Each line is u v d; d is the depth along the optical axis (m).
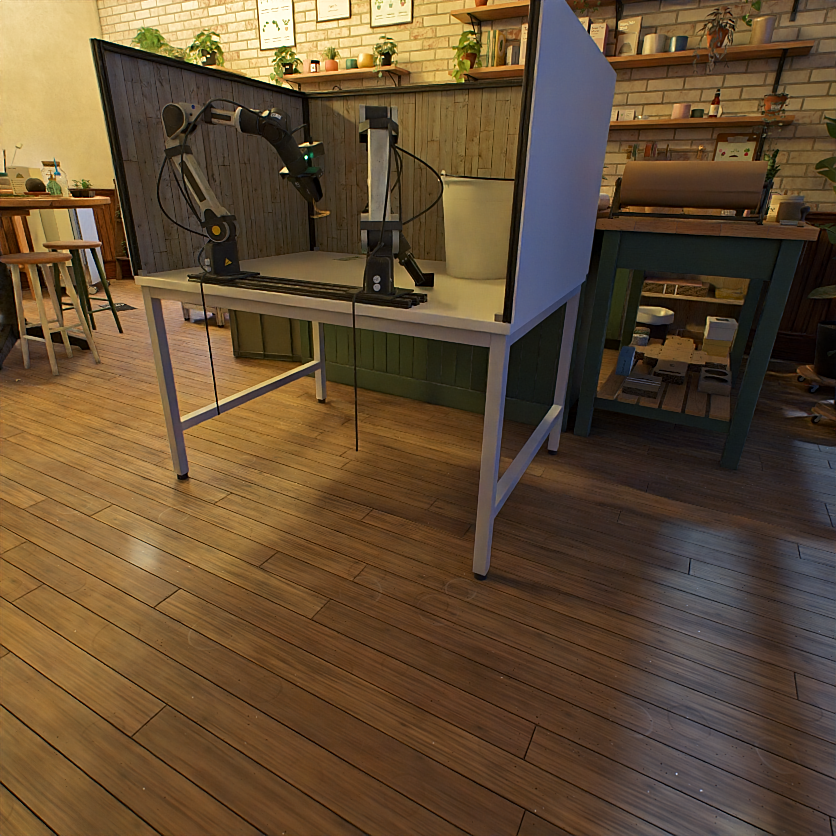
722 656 1.242
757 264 1.843
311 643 1.251
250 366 3.151
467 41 3.636
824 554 1.606
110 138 1.499
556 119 1.153
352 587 1.429
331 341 2.847
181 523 1.681
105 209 5.666
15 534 1.611
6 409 2.483
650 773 0.987
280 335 3.198
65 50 5.052
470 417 2.515
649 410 2.179
